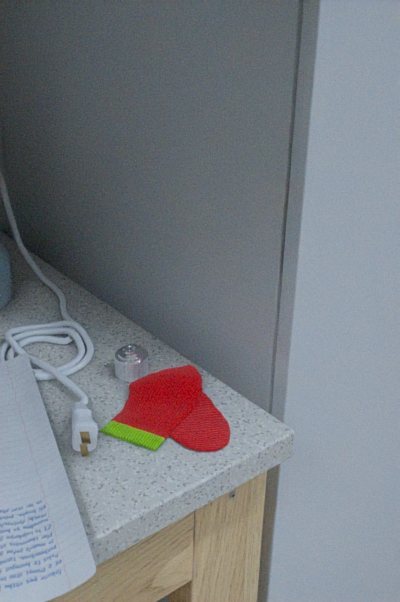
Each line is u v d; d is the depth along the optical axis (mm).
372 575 1124
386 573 1148
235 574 894
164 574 816
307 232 768
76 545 663
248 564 903
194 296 907
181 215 882
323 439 920
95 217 1008
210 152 818
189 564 835
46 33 969
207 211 848
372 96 752
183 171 858
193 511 806
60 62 966
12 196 1149
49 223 1095
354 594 1112
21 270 1055
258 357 857
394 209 838
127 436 787
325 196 765
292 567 984
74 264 1079
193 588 857
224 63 768
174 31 805
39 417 800
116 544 705
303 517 956
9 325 949
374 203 814
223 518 841
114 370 881
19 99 1059
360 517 1041
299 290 794
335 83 716
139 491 732
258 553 907
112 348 915
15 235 1024
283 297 805
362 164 780
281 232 778
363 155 776
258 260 813
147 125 880
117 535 701
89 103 947
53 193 1065
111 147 940
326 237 788
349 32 703
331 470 955
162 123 860
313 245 781
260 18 719
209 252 866
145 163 902
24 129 1071
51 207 1079
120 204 960
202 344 922
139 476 747
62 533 678
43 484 729
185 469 756
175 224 895
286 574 982
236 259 837
